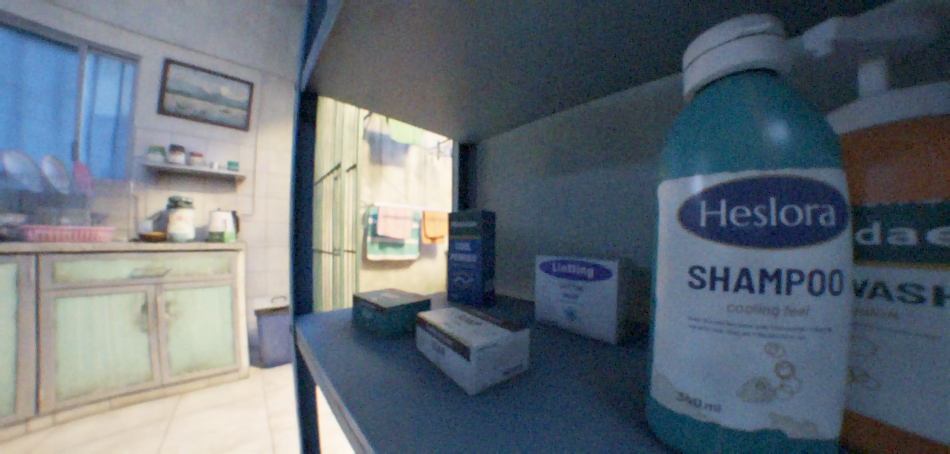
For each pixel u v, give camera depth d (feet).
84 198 3.885
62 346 2.844
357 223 4.905
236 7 5.455
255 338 5.947
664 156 0.387
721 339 0.310
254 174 5.955
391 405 0.488
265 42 5.976
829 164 0.263
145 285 3.478
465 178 1.751
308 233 1.072
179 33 4.749
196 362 3.922
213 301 4.142
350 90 1.056
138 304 3.416
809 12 0.549
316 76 0.944
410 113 1.281
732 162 0.308
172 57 4.706
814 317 0.262
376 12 0.662
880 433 0.285
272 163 6.230
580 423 0.434
